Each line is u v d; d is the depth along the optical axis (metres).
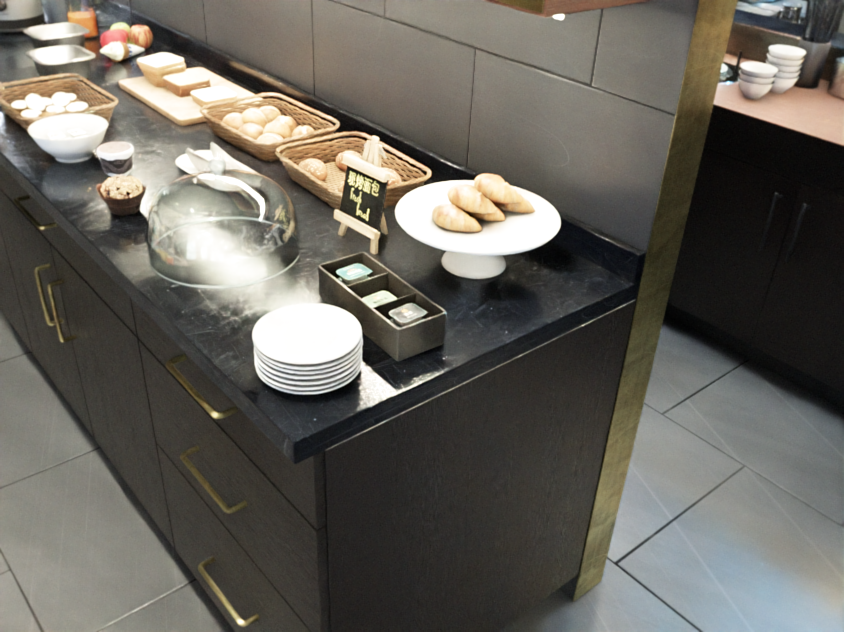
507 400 1.405
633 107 1.413
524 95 1.600
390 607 1.459
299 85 2.225
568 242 1.601
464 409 1.333
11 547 2.073
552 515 1.718
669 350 2.947
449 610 1.609
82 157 1.875
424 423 1.279
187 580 2.013
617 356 1.592
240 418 1.324
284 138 1.979
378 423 1.205
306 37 2.124
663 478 2.387
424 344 1.289
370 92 1.986
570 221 1.582
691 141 1.414
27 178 1.794
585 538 1.884
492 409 1.387
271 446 1.258
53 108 2.116
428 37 1.763
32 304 2.346
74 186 1.768
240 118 2.041
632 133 1.432
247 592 1.607
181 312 1.366
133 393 1.791
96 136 1.849
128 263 1.496
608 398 1.647
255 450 1.318
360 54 1.969
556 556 1.824
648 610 1.993
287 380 1.168
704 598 2.030
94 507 2.200
